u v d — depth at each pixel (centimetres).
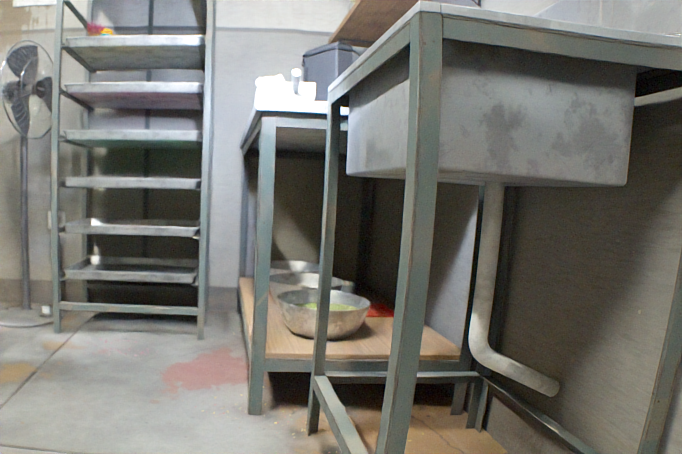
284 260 227.8
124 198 224.9
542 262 94.1
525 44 51.3
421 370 120.8
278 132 150.2
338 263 227.3
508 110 57.2
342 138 156.4
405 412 59.4
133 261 223.1
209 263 229.0
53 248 181.9
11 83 187.7
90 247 229.1
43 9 210.5
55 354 163.8
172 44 170.7
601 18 72.3
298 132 147.6
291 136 159.3
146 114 214.6
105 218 220.9
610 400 72.0
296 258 227.5
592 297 78.2
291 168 220.6
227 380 147.3
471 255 126.4
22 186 196.5
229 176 222.0
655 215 64.3
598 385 75.2
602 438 72.9
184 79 215.0
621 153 57.6
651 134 64.8
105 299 233.2
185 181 178.5
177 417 121.6
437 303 147.6
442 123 58.1
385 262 199.7
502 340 108.8
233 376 150.6
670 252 61.6
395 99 67.9
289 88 117.7
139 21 210.9
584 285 80.5
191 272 208.4
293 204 223.4
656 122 63.8
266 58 212.4
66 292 233.1
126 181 179.2
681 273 55.4
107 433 111.4
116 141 184.1
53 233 180.9
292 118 111.3
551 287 90.7
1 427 110.4
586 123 57.1
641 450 59.9
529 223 99.1
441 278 145.4
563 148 57.8
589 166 58.0
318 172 220.6
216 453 104.6
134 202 225.1
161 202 224.8
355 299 145.8
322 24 208.9
